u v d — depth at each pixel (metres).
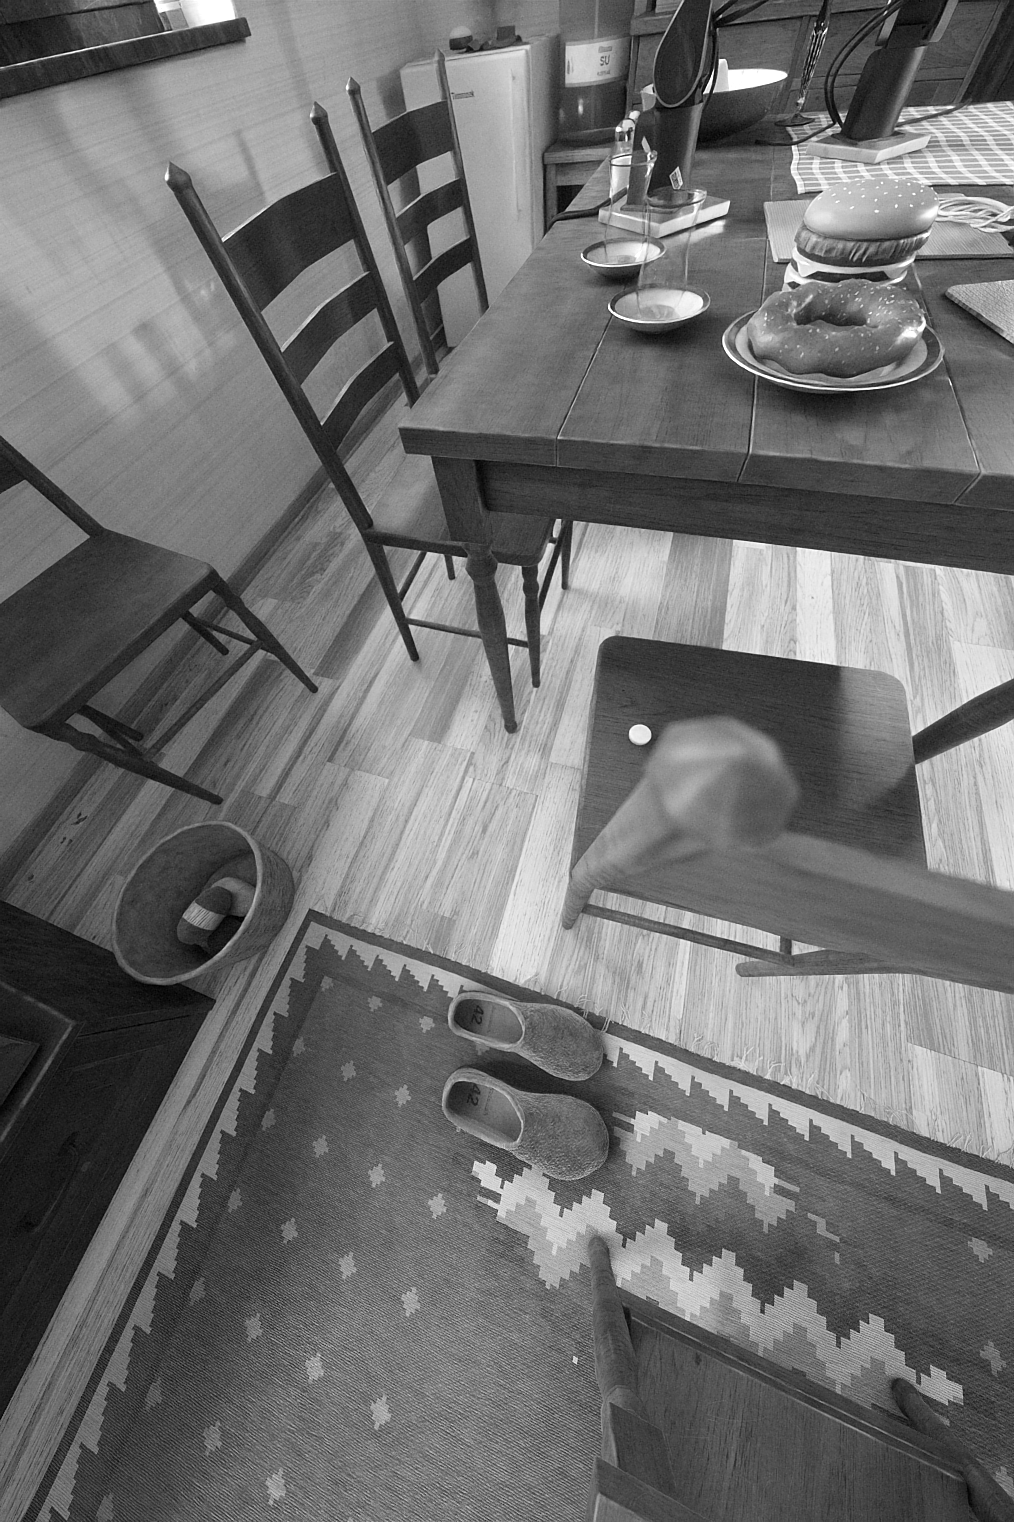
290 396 0.628
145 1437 0.603
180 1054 0.813
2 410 0.838
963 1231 0.624
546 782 1.022
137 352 1.025
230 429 1.293
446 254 1.051
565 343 0.469
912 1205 0.642
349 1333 0.634
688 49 0.488
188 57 0.969
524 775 1.036
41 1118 0.588
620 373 0.426
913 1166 0.661
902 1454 0.460
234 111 1.087
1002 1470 0.525
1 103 0.737
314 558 1.497
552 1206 0.679
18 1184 0.581
